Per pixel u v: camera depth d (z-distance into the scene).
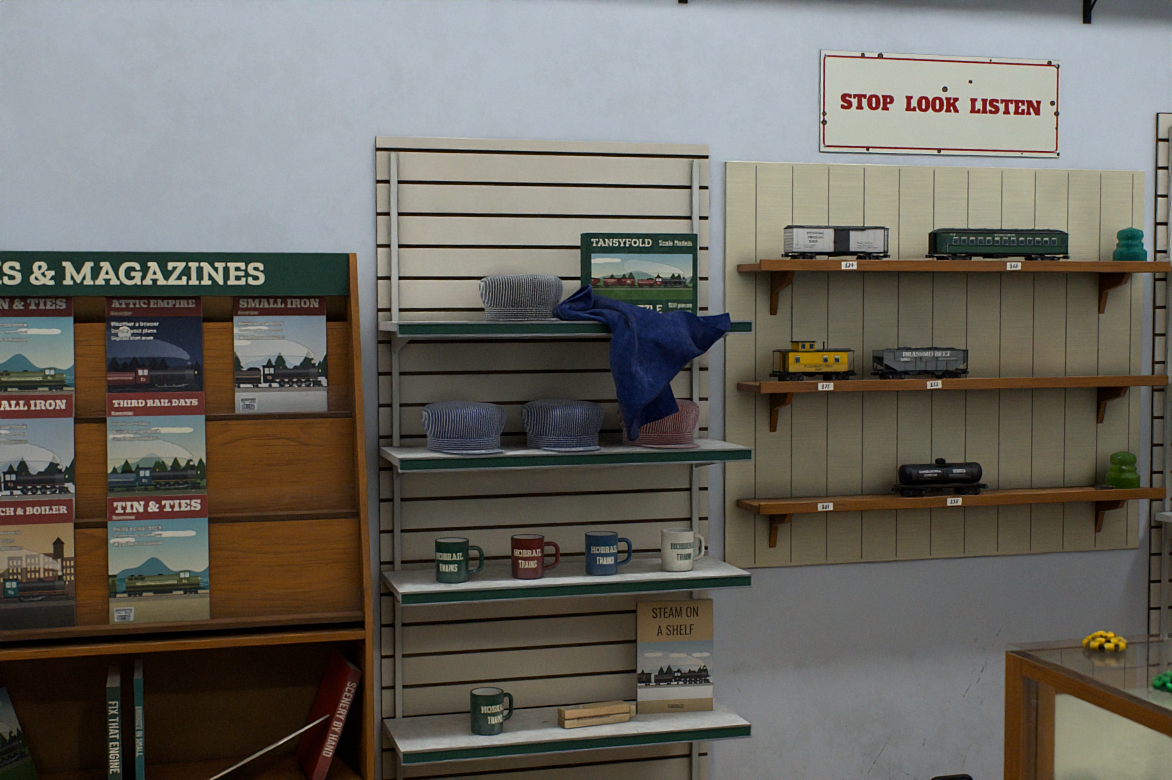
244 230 3.618
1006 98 4.117
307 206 3.653
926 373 4.019
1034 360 4.173
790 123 3.964
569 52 3.801
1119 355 4.241
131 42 3.530
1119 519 4.269
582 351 3.836
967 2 4.077
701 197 3.896
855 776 4.111
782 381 3.818
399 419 3.712
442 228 3.727
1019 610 4.215
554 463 3.522
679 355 3.539
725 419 3.948
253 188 3.618
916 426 4.090
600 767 3.906
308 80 3.639
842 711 4.091
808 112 3.975
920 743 4.157
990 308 4.129
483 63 3.746
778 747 4.047
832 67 3.981
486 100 3.753
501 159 3.756
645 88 3.857
